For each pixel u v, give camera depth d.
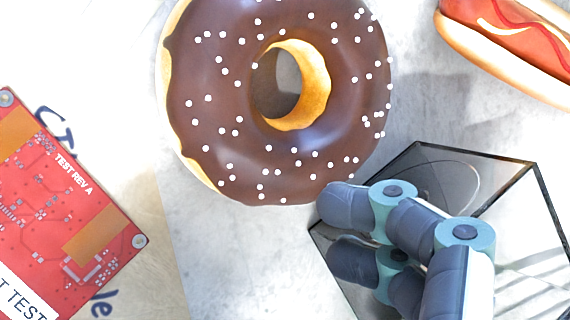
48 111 0.262
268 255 0.320
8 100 0.254
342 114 0.281
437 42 0.352
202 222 0.301
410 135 0.351
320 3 0.267
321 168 0.277
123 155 0.279
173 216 0.294
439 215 0.163
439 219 0.161
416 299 0.166
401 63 0.342
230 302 0.314
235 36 0.252
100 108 0.272
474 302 0.136
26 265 0.265
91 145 0.272
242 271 0.314
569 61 0.355
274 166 0.267
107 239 0.278
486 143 0.378
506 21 0.328
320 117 0.283
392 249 0.180
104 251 0.279
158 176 0.289
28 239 0.264
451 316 0.132
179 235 0.297
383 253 0.178
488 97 0.374
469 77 0.366
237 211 0.309
